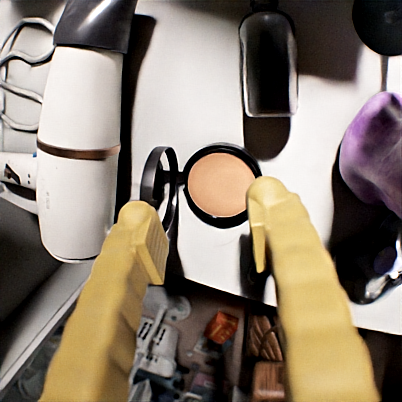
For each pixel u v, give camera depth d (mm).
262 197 128
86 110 157
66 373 63
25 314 515
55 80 146
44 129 159
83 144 166
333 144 178
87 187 182
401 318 229
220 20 160
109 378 67
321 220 208
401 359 1214
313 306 67
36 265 579
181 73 186
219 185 204
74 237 196
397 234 191
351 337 54
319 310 66
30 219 518
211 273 267
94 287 100
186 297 1379
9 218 448
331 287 72
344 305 64
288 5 142
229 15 156
